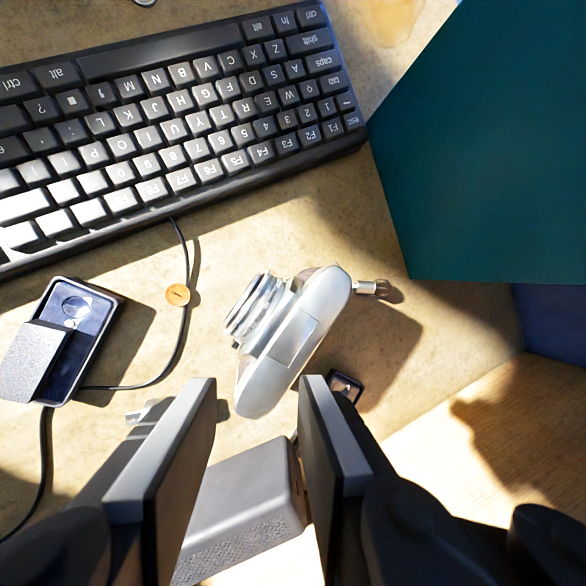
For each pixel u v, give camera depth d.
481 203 0.167
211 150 0.191
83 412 0.207
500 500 0.202
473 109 0.147
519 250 0.157
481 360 0.328
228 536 0.170
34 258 0.169
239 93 0.187
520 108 0.127
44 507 0.208
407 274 0.278
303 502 0.196
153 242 0.204
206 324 0.225
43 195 0.162
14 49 0.166
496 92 0.133
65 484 0.210
